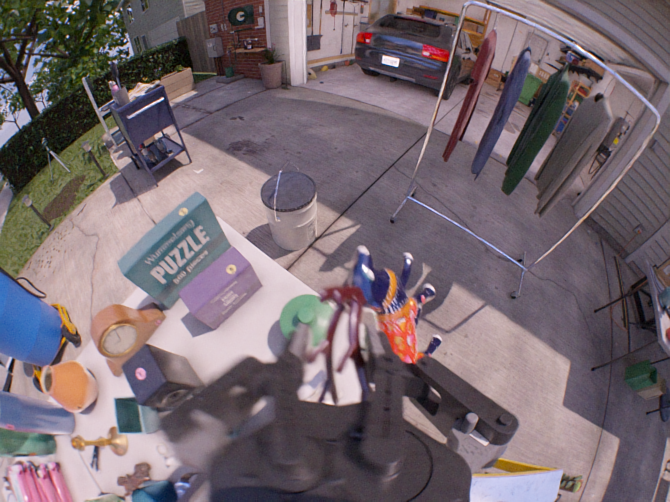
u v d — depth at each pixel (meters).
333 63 4.405
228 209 1.715
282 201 1.230
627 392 0.768
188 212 0.452
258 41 3.114
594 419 0.750
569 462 0.622
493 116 0.971
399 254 1.546
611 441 0.575
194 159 2.127
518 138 1.012
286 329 0.431
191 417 0.059
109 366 0.375
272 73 3.146
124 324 0.375
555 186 0.745
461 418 0.068
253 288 0.545
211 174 1.970
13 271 1.098
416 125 2.734
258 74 3.747
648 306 1.238
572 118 0.722
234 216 1.675
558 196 0.756
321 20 3.279
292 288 0.581
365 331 0.140
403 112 2.968
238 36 3.183
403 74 3.110
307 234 1.446
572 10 0.661
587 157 0.553
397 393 0.074
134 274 0.380
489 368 1.105
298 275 1.424
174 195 1.804
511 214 1.875
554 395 0.942
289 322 0.438
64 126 2.589
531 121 0.819
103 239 1.488
